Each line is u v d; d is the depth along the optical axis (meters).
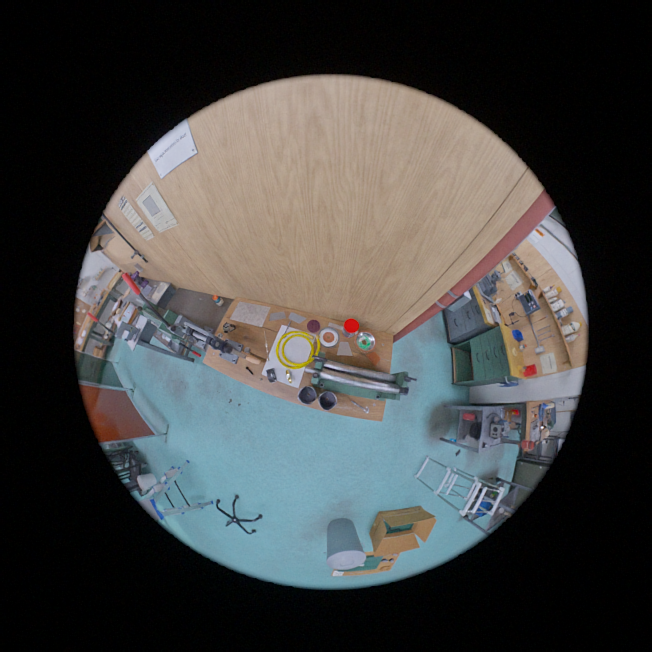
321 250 0.376
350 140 0.106
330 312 0.714
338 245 0.347
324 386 0.605
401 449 1.125
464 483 0.786
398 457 1.084
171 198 0.166
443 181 0.120
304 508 0.780
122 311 0.614
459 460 0.979
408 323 0.609
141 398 0.909
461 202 0.136
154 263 0.529
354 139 0.103
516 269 0.787
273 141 0.108
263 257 0.441
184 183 0.140
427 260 0.299
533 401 0.450
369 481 0.965
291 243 0.368
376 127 0.075
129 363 1.051
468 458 0.967
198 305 0.802
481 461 0.897
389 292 0.466
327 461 1.064
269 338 0.693
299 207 0.257
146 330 0.664
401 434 1.201
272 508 0.732
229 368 0.607
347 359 0.678
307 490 0.895
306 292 0.599
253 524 0.563
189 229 0.306
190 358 1.274
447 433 1.173
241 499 0.720
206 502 0.528
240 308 0.755
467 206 0.135
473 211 0.136
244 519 0.535
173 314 0.554
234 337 0.678
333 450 1.120
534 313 0.581
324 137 0.105
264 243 0.379
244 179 0.181
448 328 1.699
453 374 1.488
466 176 0.088
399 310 0.543
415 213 0.204
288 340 0.689
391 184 0.167
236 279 0.608
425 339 1.705
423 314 0.546
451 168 0.091
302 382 0.618
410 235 0.256
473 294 1.237
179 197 0.175
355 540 0.428
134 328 0.523
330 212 0.260
